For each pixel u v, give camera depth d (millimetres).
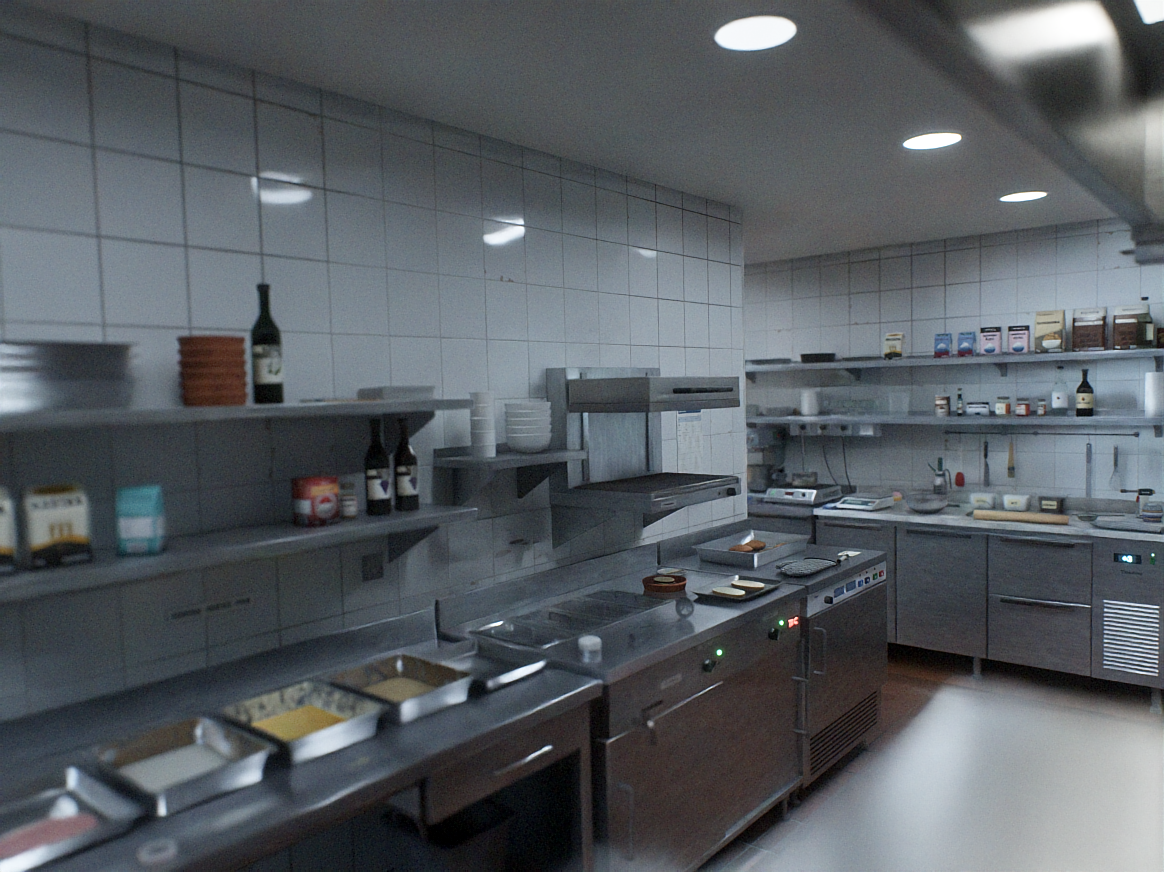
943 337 5168
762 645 3010
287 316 2370
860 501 5140
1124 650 4224
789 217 4495
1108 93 1936
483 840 2236
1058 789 328
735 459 4237
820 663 3345
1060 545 4346
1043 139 1391
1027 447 5073
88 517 1825
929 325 5390
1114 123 2001
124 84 2035
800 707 3257
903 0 870
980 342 5034
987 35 1223
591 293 3367
